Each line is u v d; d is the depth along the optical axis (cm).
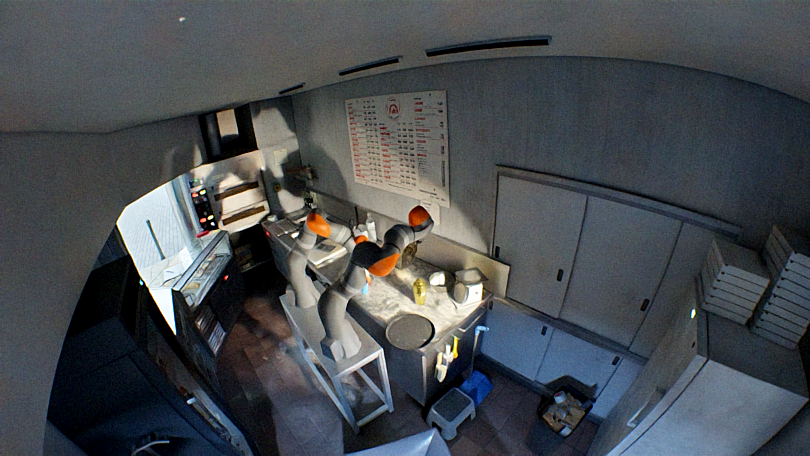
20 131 36.3
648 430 79.2
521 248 181.3
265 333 304.3
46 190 54.1
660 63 82.9
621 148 114.2
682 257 101.6
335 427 200.2
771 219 58.2
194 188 291.2
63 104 42.8
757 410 36.1
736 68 45.1
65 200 69.4
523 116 149.4
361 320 226.0
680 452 64.8
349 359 167.7
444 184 213.6
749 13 14.6
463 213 211.3
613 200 124.2
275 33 61.8
